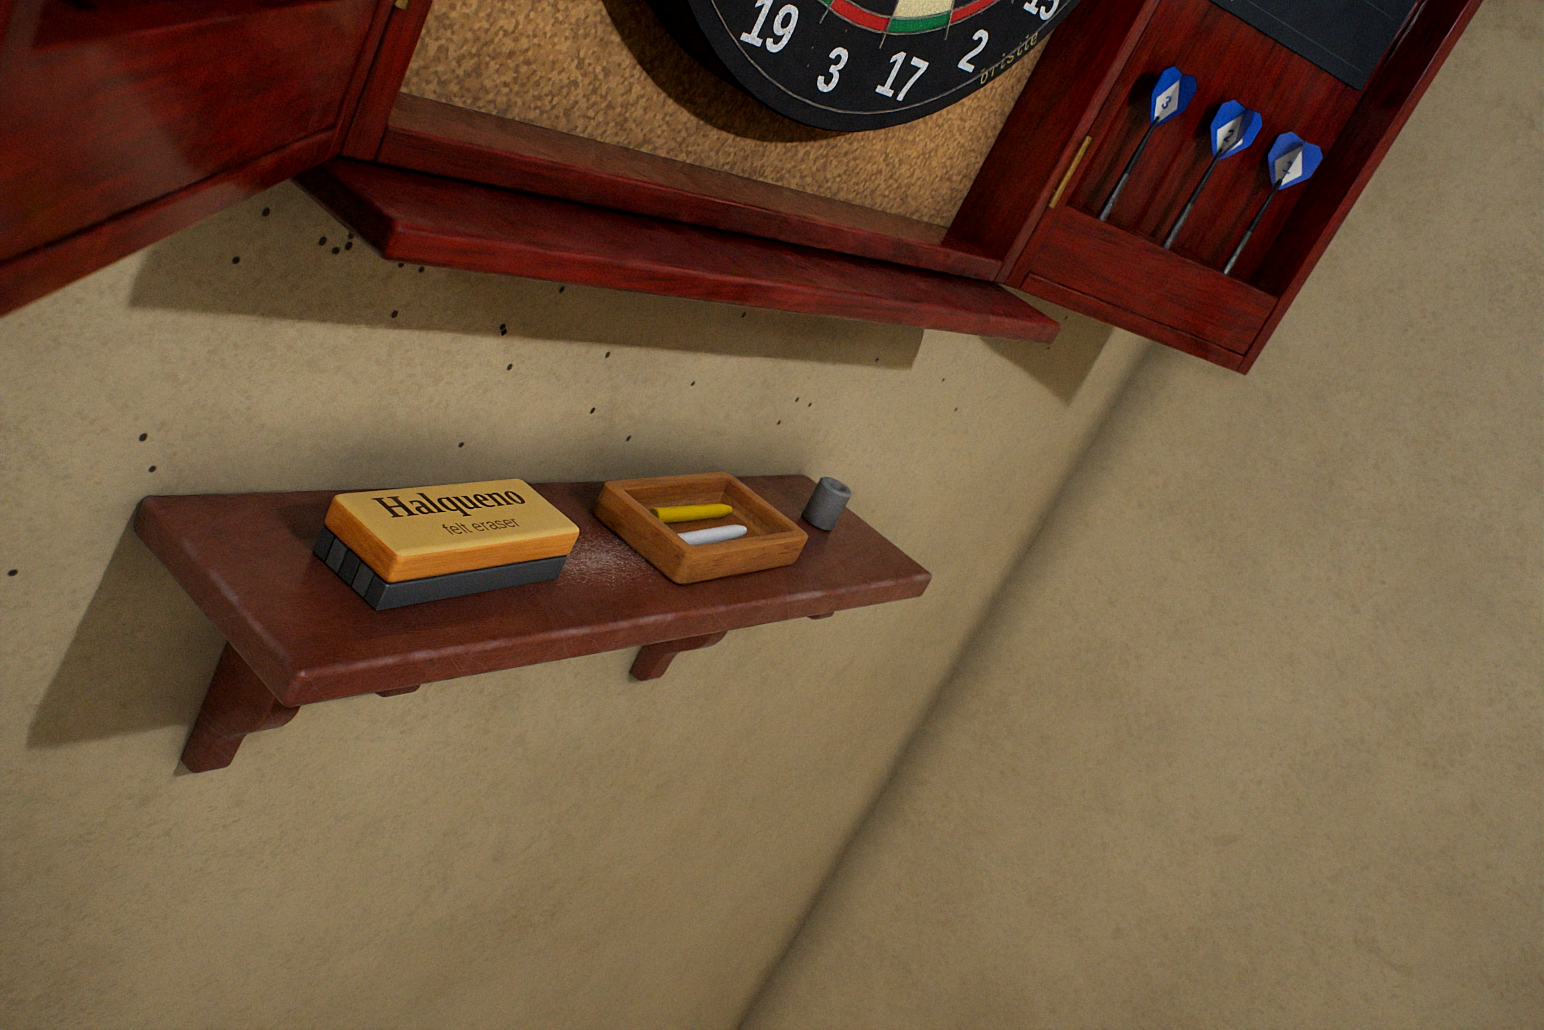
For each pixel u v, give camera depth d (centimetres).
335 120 52.2
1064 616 148.6
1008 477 135.8
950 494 128.4
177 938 84.9
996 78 92.7
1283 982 137.2
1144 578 143.6
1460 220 126.1
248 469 68.1
